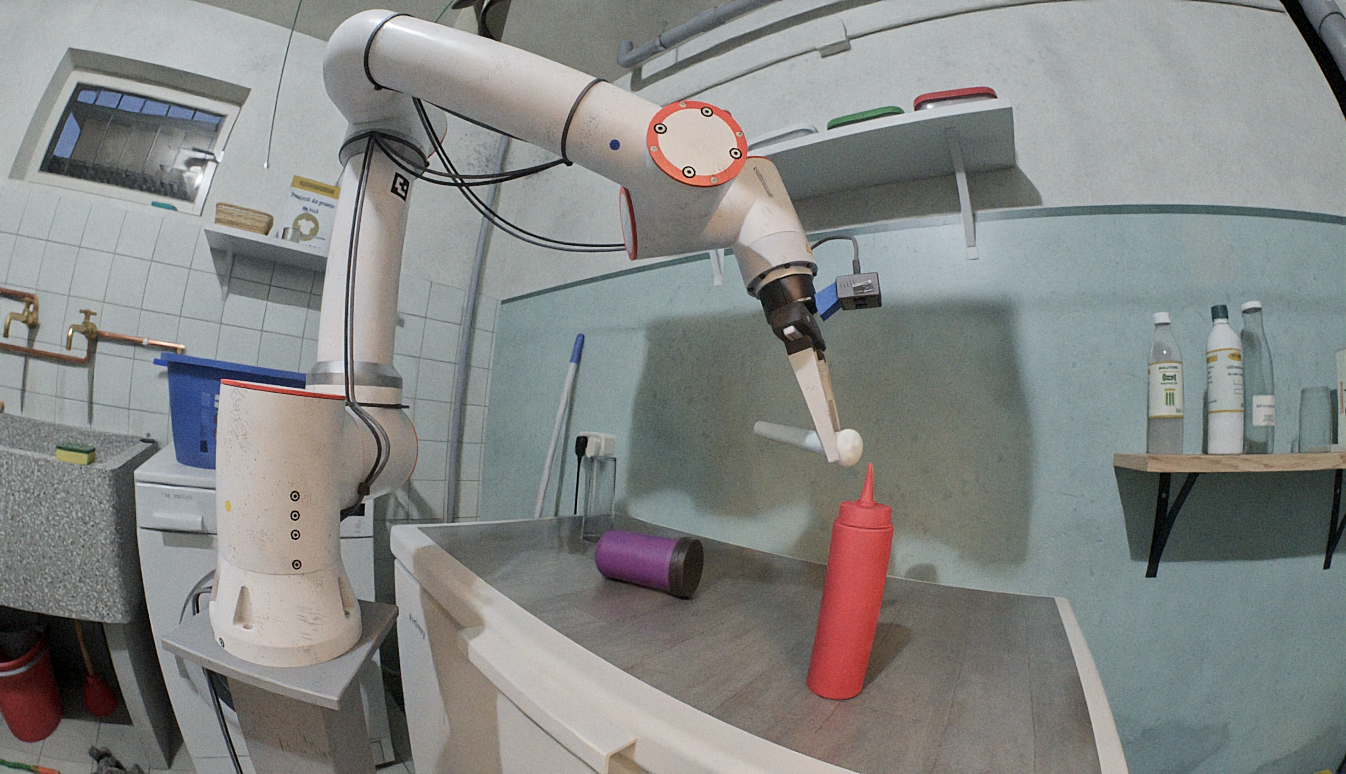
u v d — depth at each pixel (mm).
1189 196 392
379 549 1420
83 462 402
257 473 242
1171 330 437
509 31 1252
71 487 370
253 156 1023
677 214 366
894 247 822
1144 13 373
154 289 807
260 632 219
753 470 982
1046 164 606
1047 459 588
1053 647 324
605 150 329
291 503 259
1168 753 256
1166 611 370
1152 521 430
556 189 1678
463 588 498
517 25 1226
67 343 482
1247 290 311
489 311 1799
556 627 432
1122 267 507
